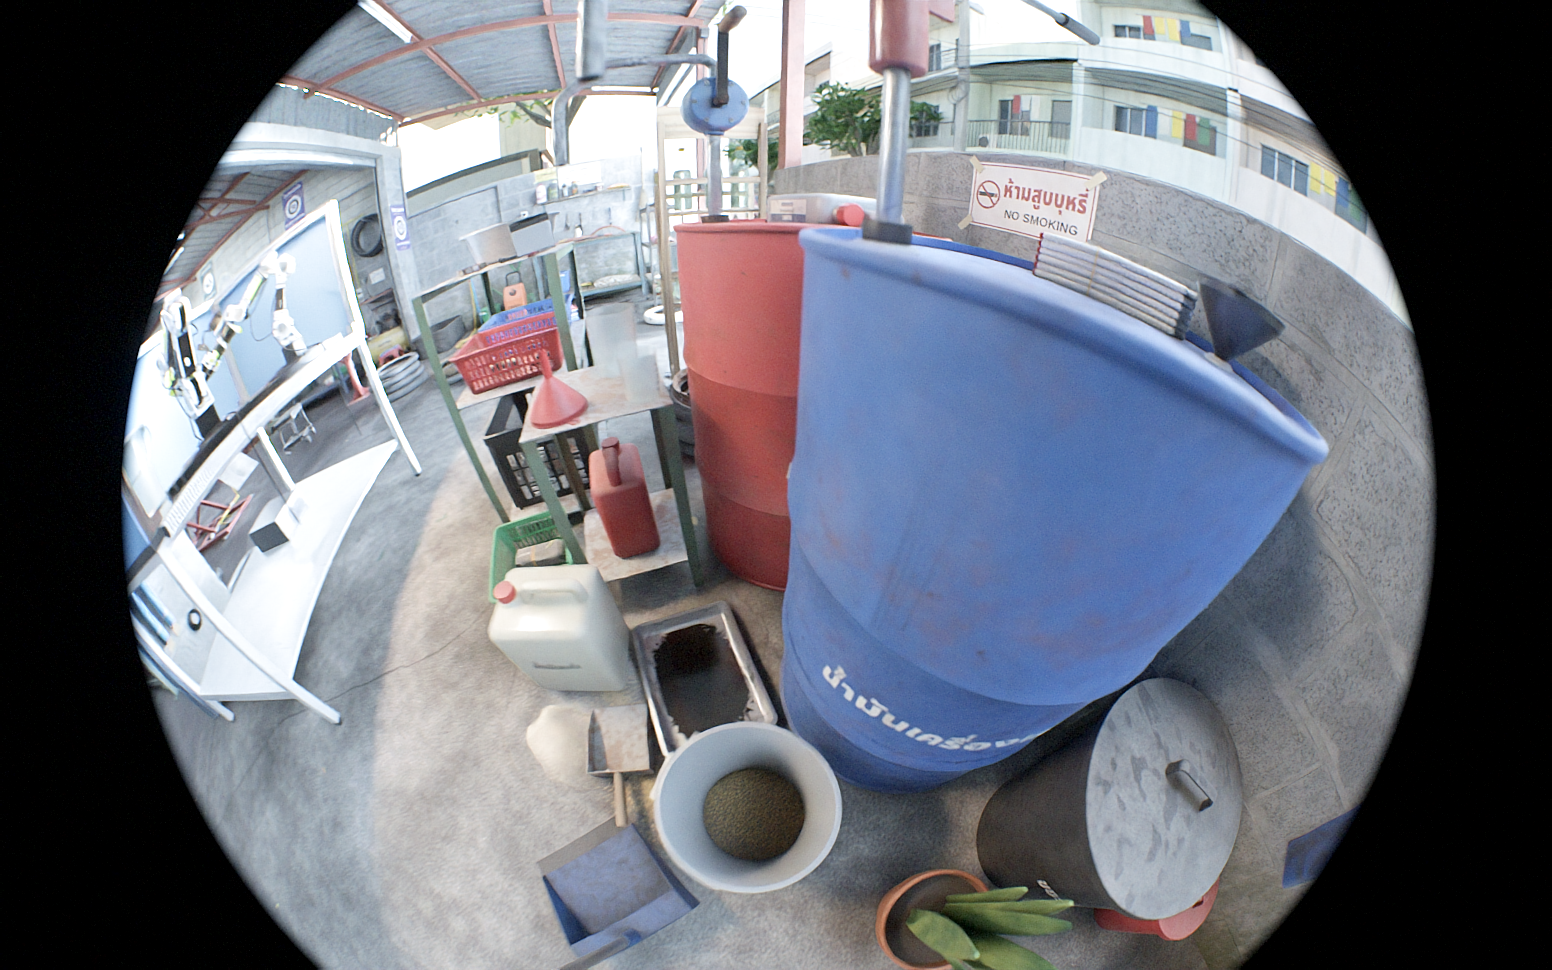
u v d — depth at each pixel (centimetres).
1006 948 21.0
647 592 105.1
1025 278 33.3
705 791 64.4
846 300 22.8
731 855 56.0
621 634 86.6
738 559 105.7
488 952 27.1
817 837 47.9
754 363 65.7
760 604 103.6
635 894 47.5
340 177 138.7
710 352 69.6
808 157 1440.3
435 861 39.7
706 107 44.0
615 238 339.3
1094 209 39.0
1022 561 20.4
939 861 53.4
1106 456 14.4
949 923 25.2
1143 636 19.9
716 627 97.5
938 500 22.7
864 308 21.5
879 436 24.7
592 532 105.2
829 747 62.2
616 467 82.3
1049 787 41.3
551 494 70.9
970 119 697.9
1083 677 24.4
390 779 50.4
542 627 64.6
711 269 58.1
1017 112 559.1
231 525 97.3
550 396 63.5
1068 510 17.1
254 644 41.5
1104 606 18.9
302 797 30.5
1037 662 24.4
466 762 61.5
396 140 159.2
